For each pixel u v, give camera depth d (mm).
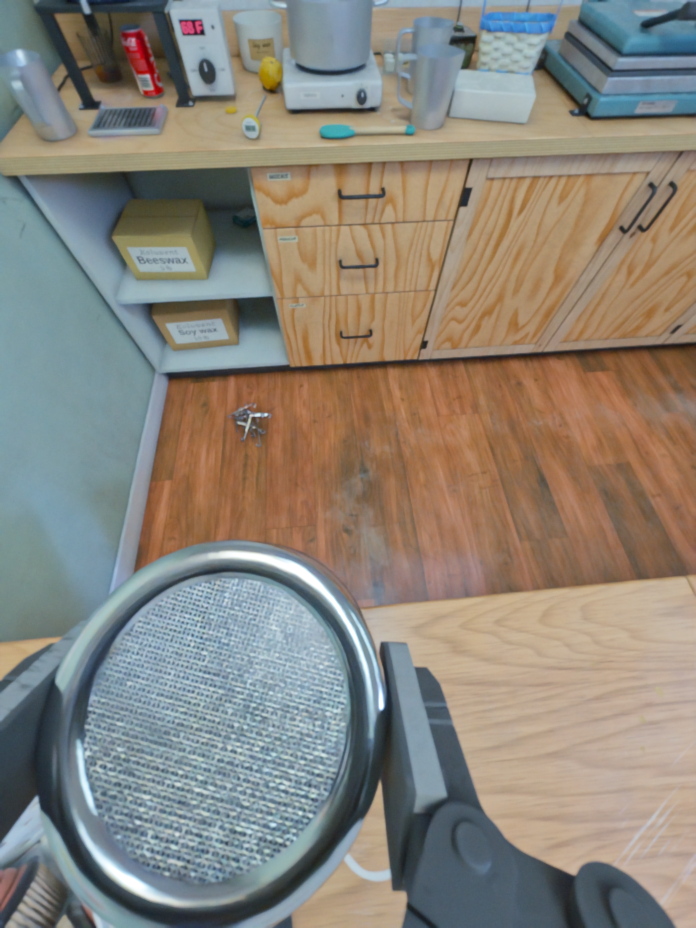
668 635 360
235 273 1292
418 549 1287
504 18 974
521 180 967
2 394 804
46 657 76
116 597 75
